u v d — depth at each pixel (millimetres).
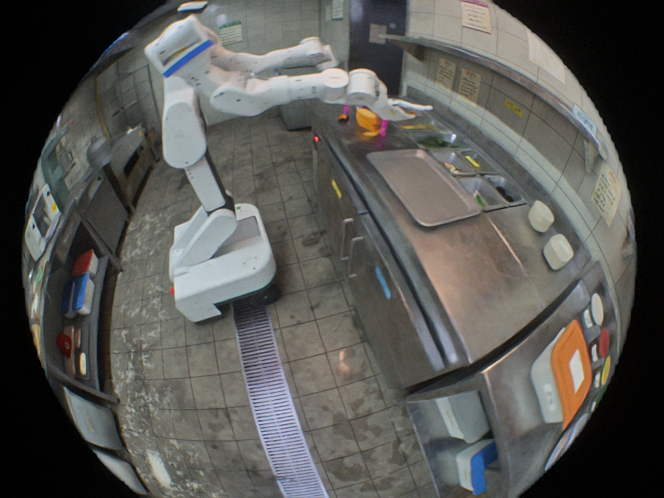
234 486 714
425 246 563
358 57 1880
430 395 664
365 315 1097
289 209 1838
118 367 1028
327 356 1219
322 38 2256
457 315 458
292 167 2173
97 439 355
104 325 1190
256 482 756
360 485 770
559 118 405
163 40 222
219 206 953
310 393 1099
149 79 1735
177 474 667
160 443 786
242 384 1107
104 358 1035
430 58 942
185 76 366
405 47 918
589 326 352
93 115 1198
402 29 1722
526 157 689
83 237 1124
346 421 1009
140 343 1168
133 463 567
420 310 668
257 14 1675
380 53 2044
